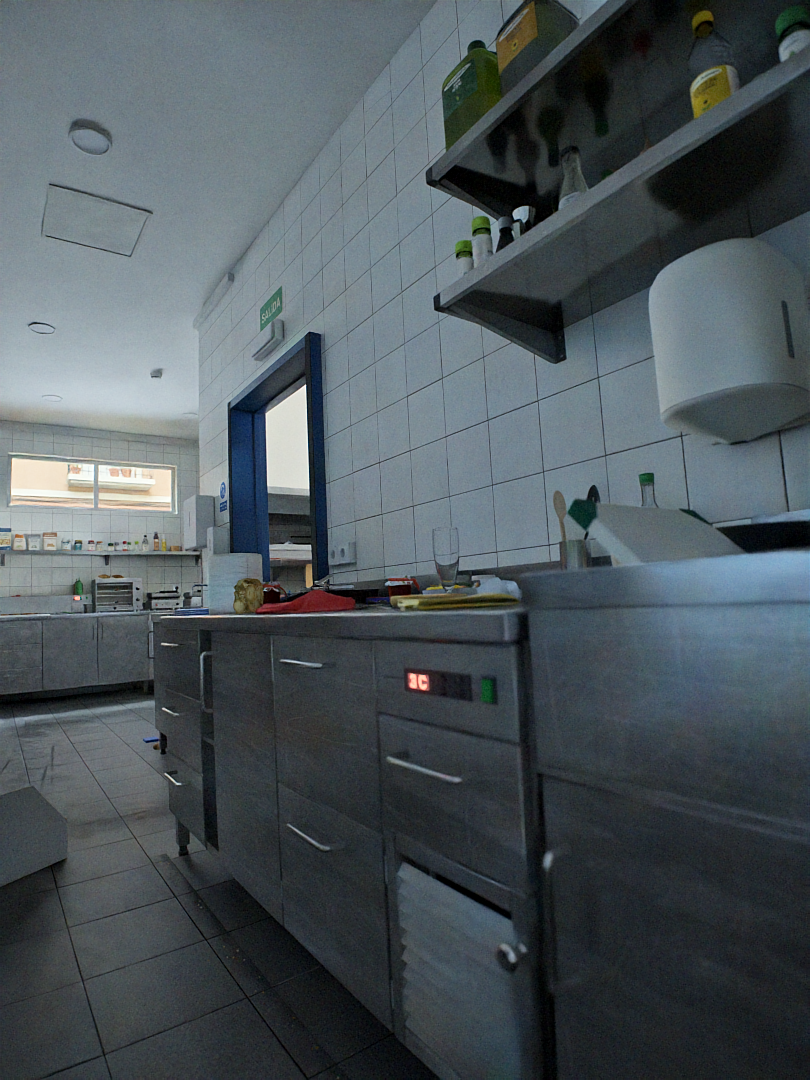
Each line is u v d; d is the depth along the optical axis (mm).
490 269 1206
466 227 1873
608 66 1103
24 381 5207
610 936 637
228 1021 1192
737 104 795
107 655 5953
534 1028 695
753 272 957
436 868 852
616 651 637
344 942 1066
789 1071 481
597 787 653
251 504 3506
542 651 721
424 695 881
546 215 1573
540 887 723
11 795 1888
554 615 707
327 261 2642
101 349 4684
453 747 826
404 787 919
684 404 1020
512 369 1704
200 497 3801
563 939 689
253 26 2070
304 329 2819
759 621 517
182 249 3431
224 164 2769
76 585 6157
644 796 605
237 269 3607
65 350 4651
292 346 2796
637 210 1061
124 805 2621
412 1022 907
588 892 662
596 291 1358
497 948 708
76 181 2797
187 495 7288
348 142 2509
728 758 536
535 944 709
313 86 2357
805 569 478
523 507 1664
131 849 2122
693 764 563
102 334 4428
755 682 518
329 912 1113
